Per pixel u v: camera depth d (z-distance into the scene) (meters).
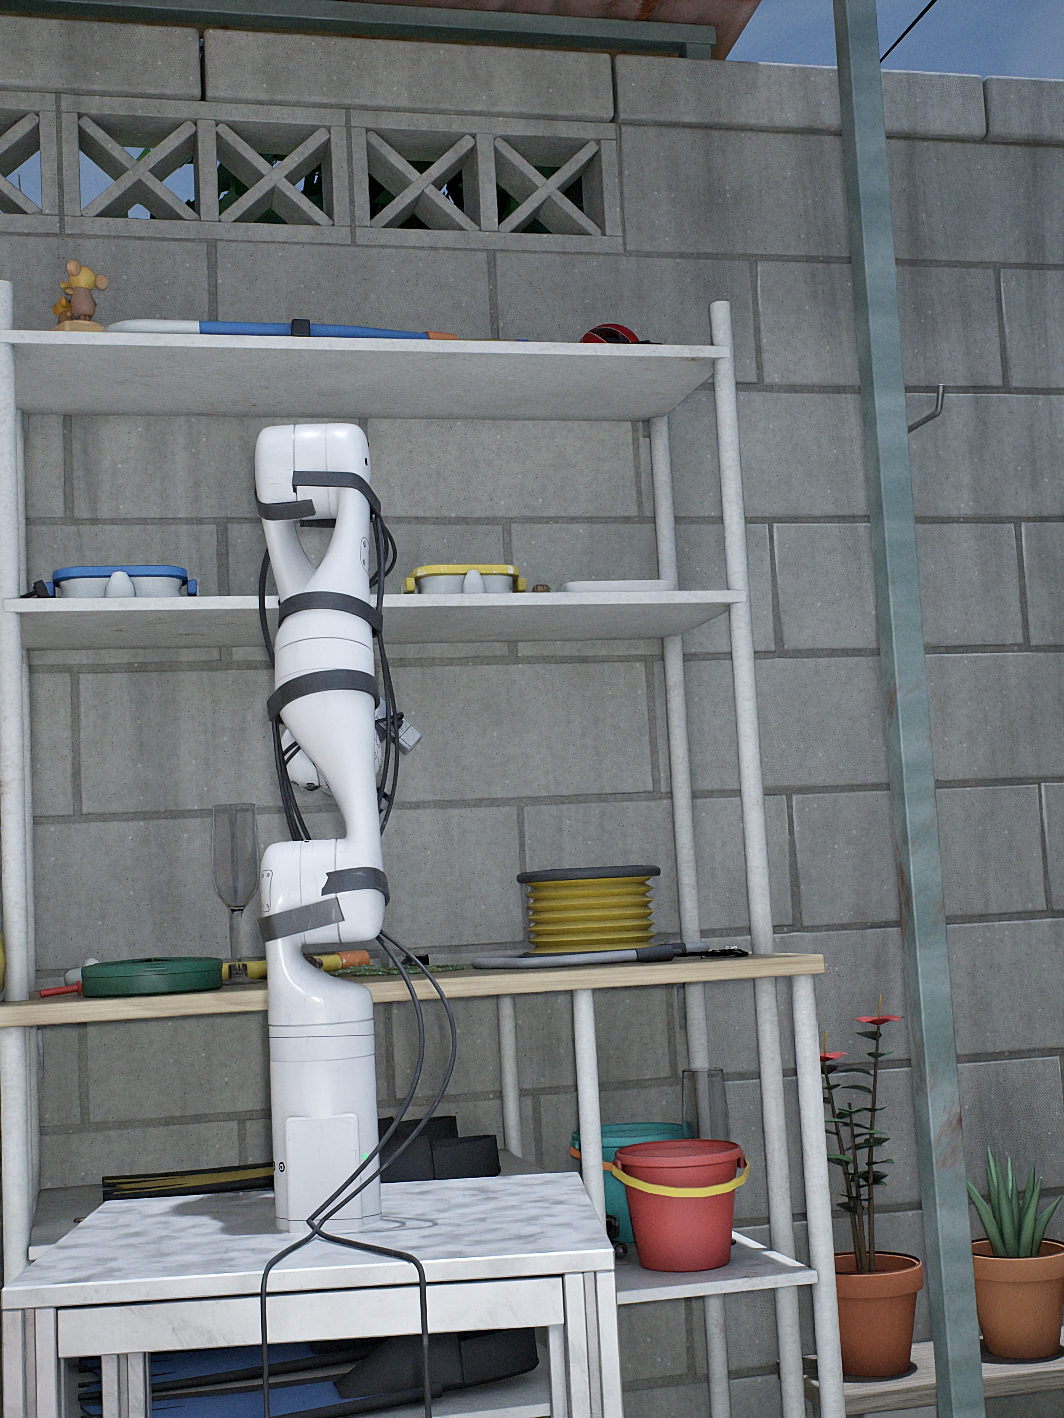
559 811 2.556
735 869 2.606
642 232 2.690
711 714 2.626
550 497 2.608
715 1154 2.140
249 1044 2.420
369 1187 1.563
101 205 2.522
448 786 2.523
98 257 2.498
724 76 2.735
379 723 2.115
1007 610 2.756
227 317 2.530
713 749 2.620
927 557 2.736
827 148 2.777
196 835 2.436
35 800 2.393
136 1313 1.374
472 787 2.531
